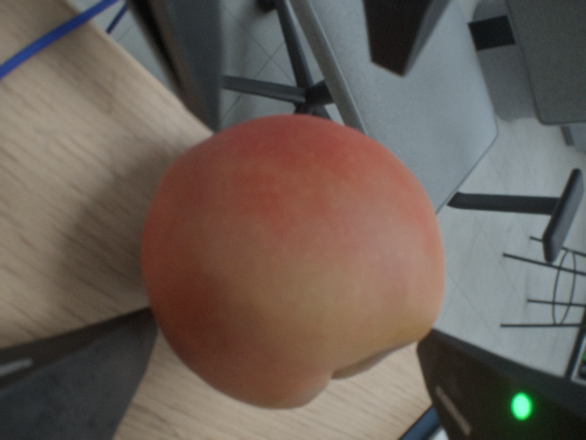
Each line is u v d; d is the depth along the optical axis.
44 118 0.106
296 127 0.097
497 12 1.556
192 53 0.051
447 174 0.717
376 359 0.112
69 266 0.114
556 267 1.737
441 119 0.696
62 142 0.110
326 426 0.186
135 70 0.122
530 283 2.234
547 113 0.760
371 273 0.082
